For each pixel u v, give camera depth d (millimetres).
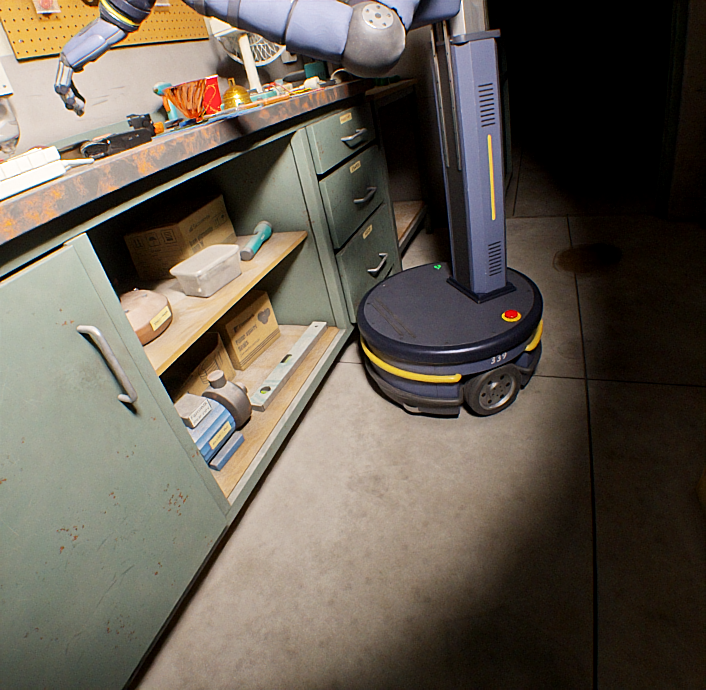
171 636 839
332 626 805
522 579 802
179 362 1349
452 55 896
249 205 1267
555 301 1587
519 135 4222
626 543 807
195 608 885
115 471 605
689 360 1180
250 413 1060
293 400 1144
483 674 680
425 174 2214
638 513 851
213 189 1280
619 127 3846
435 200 2358
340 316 1363
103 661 576
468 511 958
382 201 1634
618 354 1274
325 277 1298
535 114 4466
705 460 908
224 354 1244
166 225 1063
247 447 1029
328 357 1284
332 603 845
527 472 1008
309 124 1116
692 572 724
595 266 1740
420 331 1134
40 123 1007
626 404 1105
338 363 1546
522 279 1251
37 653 486
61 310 522
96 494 575
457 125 986
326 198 1189
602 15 3758
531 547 853
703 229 1827
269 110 889
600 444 1022
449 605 794
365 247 1448
